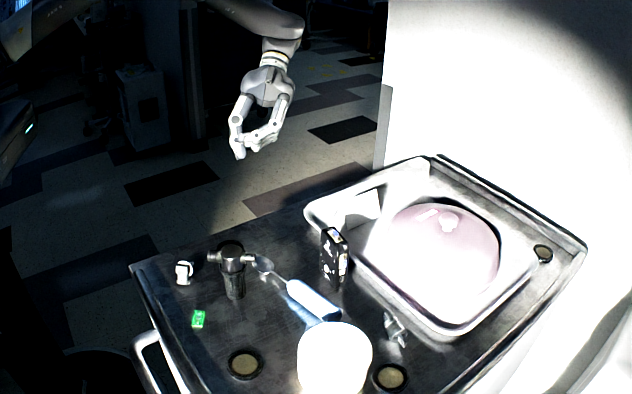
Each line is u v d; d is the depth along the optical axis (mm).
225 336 628
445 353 599
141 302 1874
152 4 3065
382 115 1310
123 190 2678
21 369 788
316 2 6294
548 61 784
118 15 3646
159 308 631
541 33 772
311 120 3642
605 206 750
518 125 913
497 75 919
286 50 860
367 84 4494
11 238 2177
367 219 877
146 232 2320
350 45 5986
